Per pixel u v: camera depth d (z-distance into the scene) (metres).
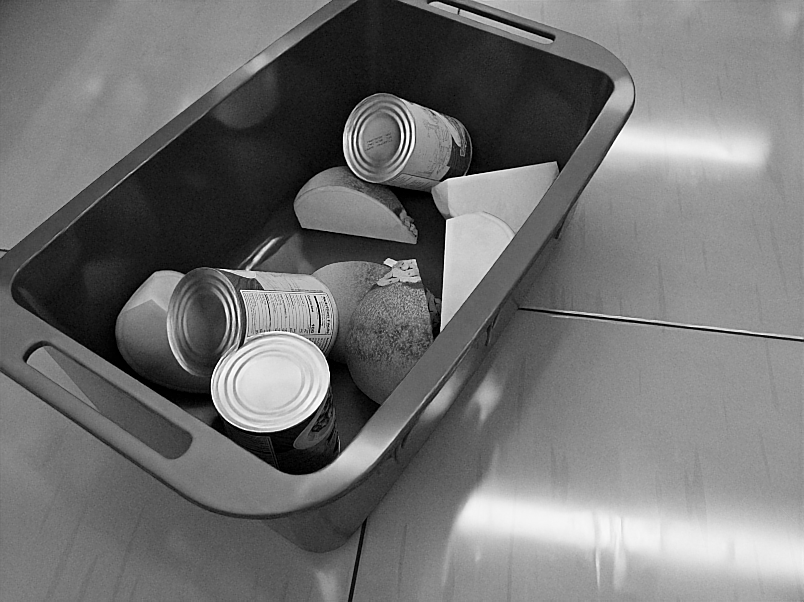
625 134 0.777
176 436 0.442
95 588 0.494
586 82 0.601
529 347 0.612
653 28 0.897
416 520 0.522
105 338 0.552
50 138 0.777
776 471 0.543
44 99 0.817
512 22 0.632
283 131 0.644
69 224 0.485
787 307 0.636
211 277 0.506
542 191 0.659
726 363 0.601
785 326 0.624
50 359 0.606
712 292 0.646
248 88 0.585
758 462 0.548
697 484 0.537
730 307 0.636
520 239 0.475
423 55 0.674
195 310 0.515
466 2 0.648
